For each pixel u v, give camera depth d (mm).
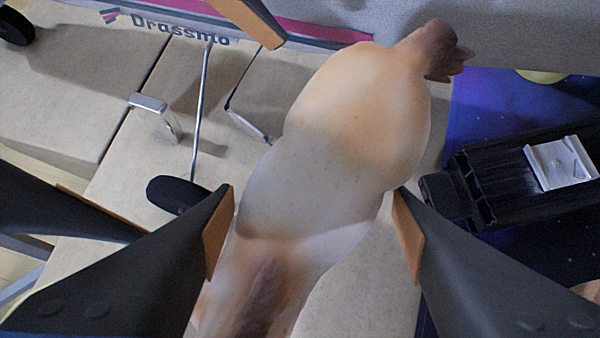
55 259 335
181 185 295
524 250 335
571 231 342
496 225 312
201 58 428
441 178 326
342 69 133
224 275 129
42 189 107
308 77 416
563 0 190
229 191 142
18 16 405
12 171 104
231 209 145
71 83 417
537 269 328
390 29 228
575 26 199
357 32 236
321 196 128
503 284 84
